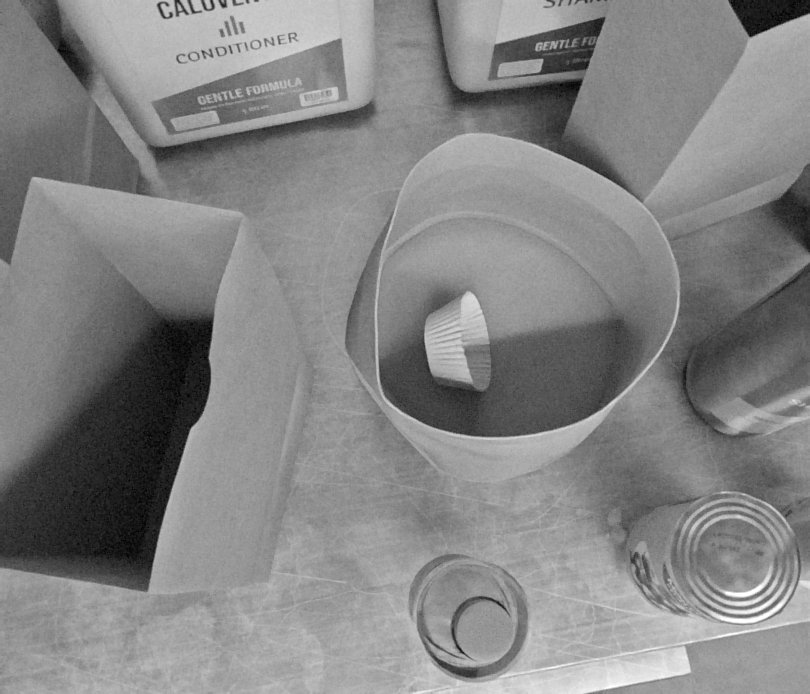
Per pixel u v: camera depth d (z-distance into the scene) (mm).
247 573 491
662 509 558
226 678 565
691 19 403
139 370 519
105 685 563
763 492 598
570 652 571
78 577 332
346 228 645
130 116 605
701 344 604
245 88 594
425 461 602
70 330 412
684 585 485
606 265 616
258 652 569
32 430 391
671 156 472
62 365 411
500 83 650
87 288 422
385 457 602
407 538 588
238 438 394
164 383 571
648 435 608
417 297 630
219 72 569
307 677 565
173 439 604
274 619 574
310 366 601
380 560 584
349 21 549
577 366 618
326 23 545
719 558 488
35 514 409
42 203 360
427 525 591
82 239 406
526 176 575
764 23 572
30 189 347
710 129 446
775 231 648
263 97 609
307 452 602
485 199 627
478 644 378
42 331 383
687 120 442
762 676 1417
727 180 547
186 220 366
